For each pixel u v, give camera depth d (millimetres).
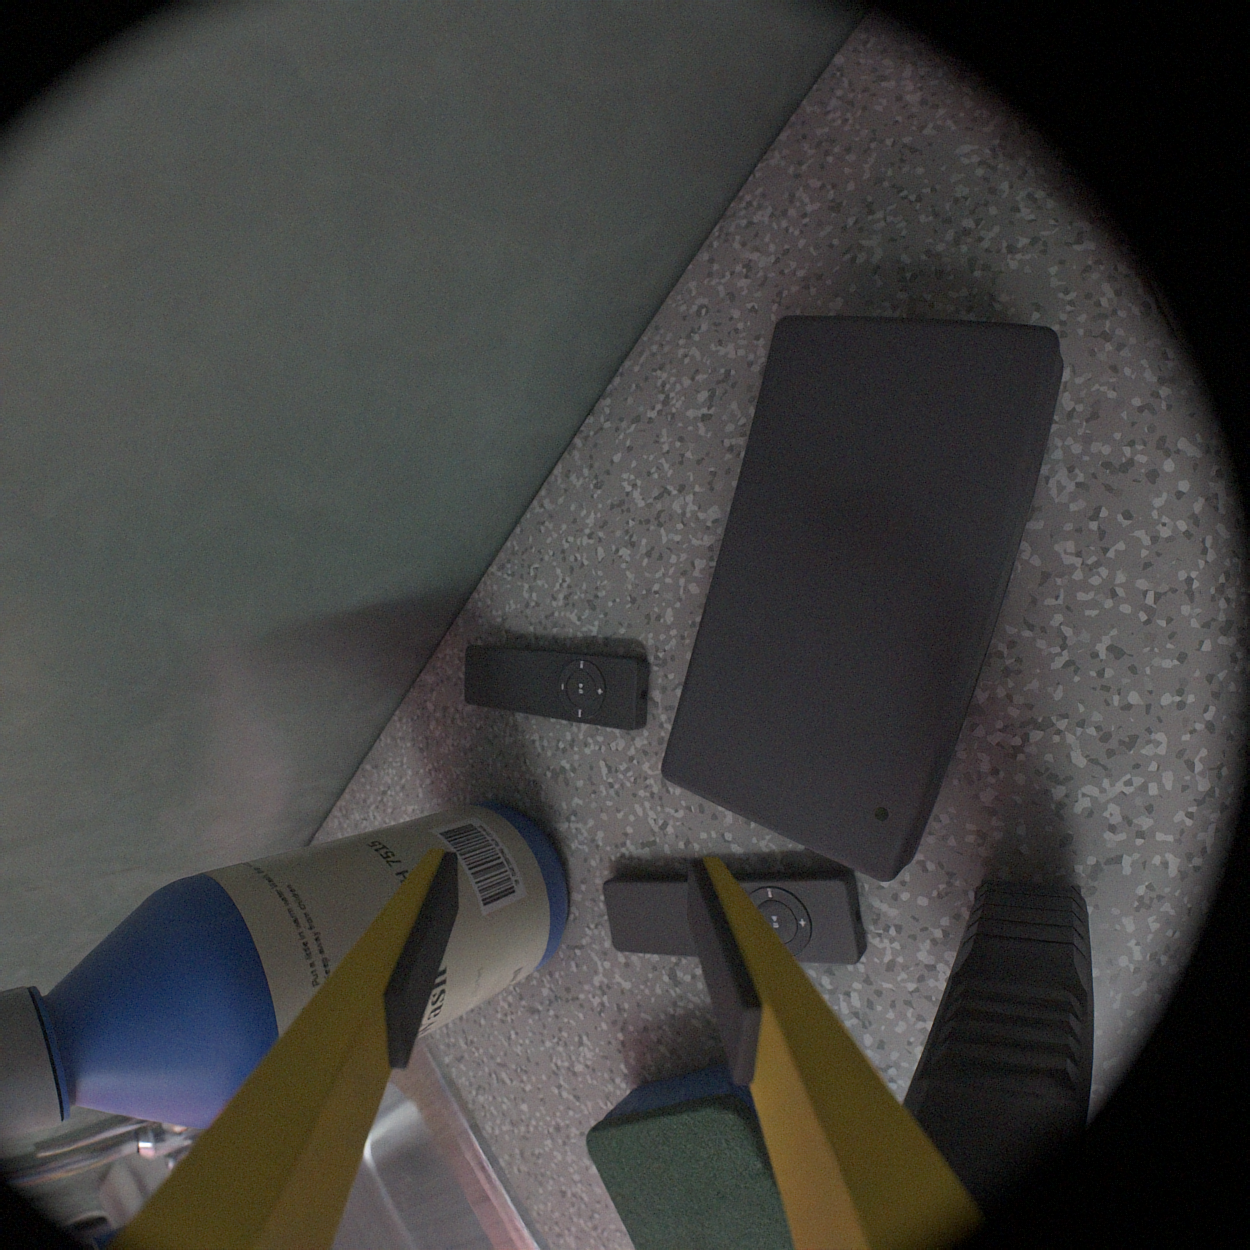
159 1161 632
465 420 206
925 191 156
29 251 109
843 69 166
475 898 206
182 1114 142
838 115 169
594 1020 236
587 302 197
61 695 193
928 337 128
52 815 230
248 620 217
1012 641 149
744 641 157
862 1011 172
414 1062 306
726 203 196
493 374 199
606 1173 193
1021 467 117
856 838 140
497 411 211
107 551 168
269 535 196
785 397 149
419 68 123
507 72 133
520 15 124
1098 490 135
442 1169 560
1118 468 132
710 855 204
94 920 302
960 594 126
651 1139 182
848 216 170
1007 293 145
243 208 127
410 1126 590
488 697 258
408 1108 591
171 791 262
